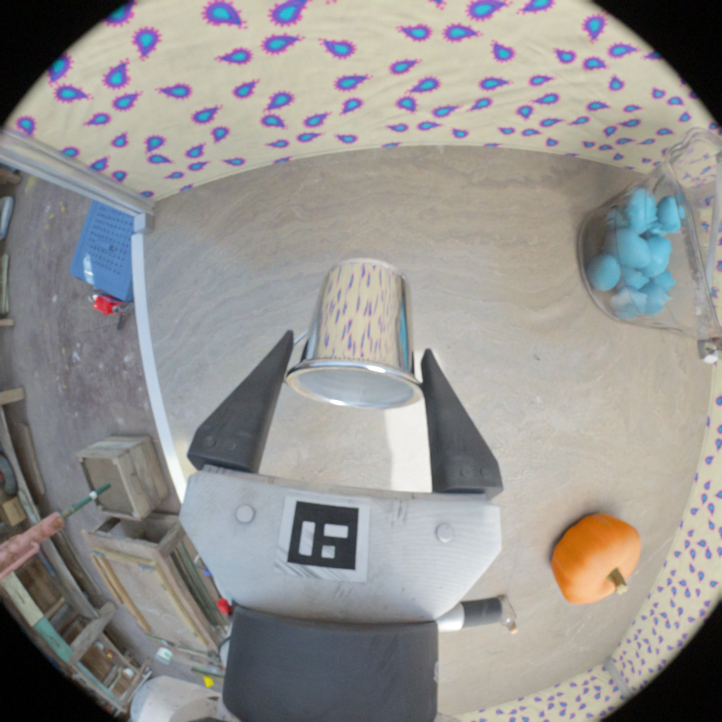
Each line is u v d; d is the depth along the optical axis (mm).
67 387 1360
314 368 118
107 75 129
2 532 1046
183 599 1072
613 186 391
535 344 436
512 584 506
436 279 424
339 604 63
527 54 178
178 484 478
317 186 406
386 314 131
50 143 165
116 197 309
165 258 420
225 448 94
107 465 1136
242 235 416
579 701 492
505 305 428
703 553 381
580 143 339
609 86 188
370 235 416
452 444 109
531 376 443
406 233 415
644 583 533
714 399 432
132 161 277
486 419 452
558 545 464
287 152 375
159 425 462
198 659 1171
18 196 1160
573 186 396
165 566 1039
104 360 1333
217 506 77
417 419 453
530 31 145
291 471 466
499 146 389
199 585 1358
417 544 77
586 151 360
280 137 333
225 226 414
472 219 411
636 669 439
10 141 113
